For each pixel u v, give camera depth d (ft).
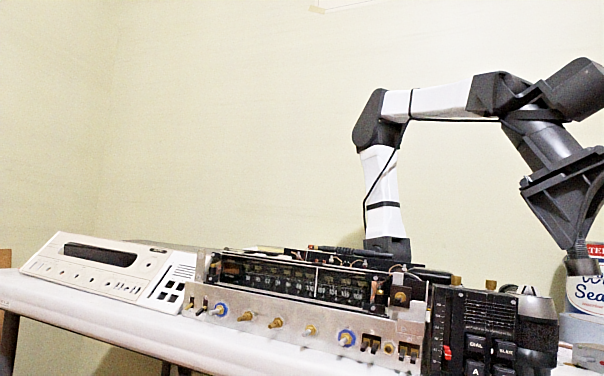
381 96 2.544
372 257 2.303
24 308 2.086
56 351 4.955
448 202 3.410
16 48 4.214
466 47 3.463
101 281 2.198
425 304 1.361
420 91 2.343
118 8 5.528
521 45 3.280
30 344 4.609
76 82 4.958
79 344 5.294
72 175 5.002
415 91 2.376
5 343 2.500
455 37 3.512
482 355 1.203
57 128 4.748
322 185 3.951
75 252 2.528
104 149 5.461
